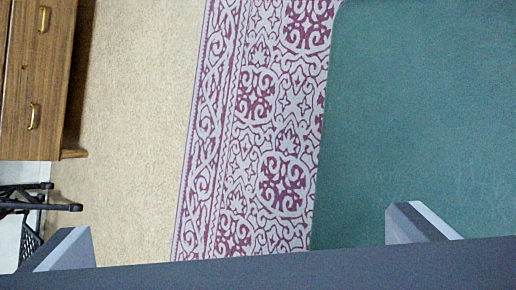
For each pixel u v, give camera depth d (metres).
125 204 2.089
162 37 1.931
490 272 0.082
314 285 0.082
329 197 0.716
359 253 0.090
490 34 0.558
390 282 0.081
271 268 0.087
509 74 0.540
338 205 0.702
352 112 0.690
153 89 1.964
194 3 1.787
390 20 0.654
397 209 0.149
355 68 0.689
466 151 0.569
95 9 2.367
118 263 2.113
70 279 0.088
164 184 1.882
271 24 1.488
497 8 0.556
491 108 0.551
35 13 2.108
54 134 2.232
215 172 1.653
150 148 1.963
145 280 0.086
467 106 0.571
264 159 1.488
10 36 2.073
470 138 0.567
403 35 0.638
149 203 1.953
